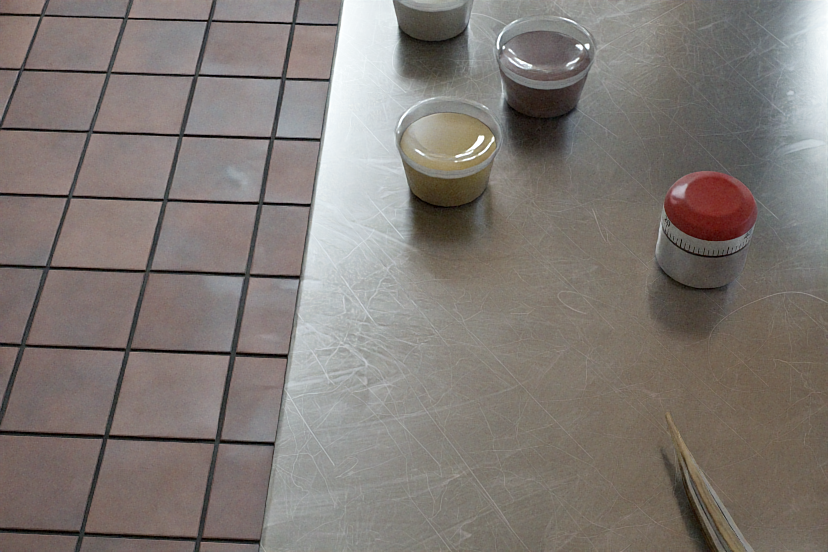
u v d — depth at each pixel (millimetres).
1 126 2431
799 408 894
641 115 1083
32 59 2547
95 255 2219
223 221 2267
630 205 1017
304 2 2655
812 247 988
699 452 872
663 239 956
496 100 1097
